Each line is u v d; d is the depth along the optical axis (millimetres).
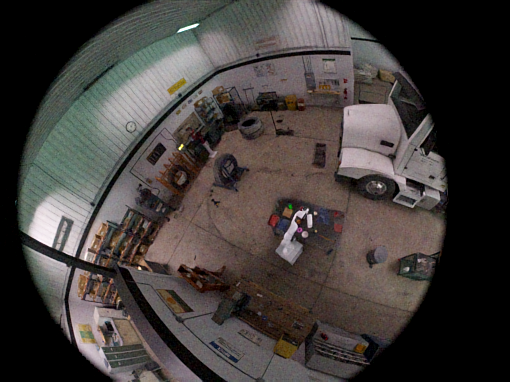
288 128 5566
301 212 2186
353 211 3119
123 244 4690
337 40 2416
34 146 1461
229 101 6549
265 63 4810
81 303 3292
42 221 2208
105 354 1884
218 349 1219
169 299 1890
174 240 5211
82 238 3536
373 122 1996
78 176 3173
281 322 2025
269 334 1951
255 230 4122
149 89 4176
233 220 4585
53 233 2580
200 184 6074
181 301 2034
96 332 2649
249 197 4748
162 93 4637
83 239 3571
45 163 2095
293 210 3049
